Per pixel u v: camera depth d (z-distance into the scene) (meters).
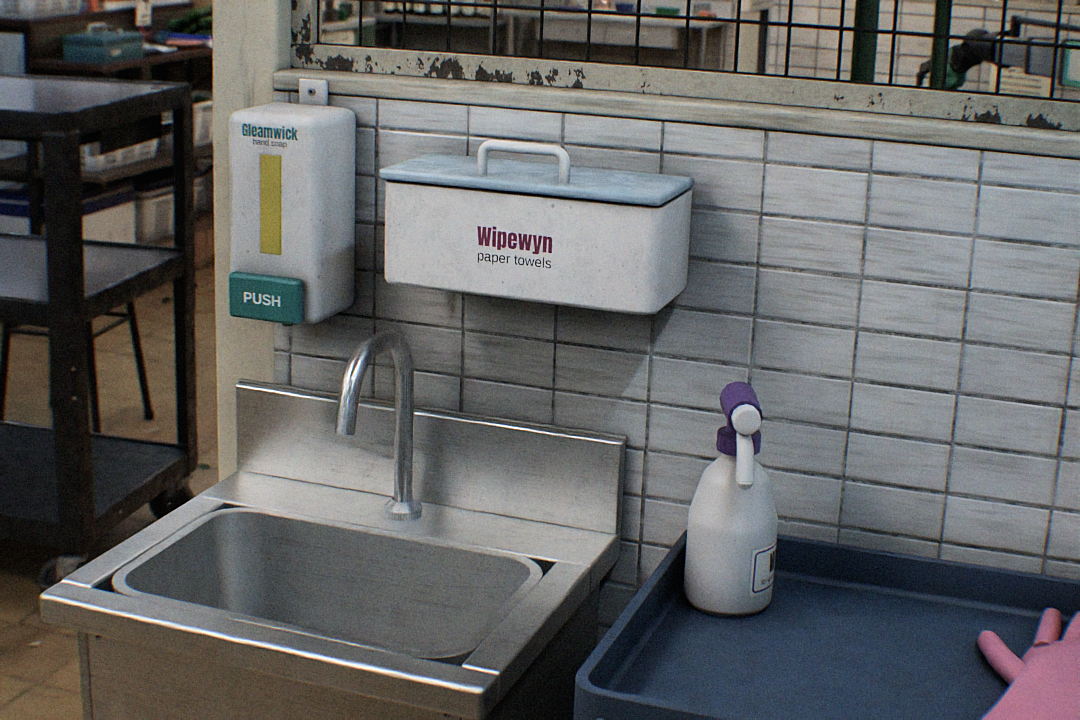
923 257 1.480
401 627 1.620
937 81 3.400
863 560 1.521
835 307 1.519
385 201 1.652
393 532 1.622
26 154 5.842
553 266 1.471
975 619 1.464
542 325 1.626
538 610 1.454
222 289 1.755
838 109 1.512
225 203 1.729
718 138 1.519
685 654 1.381
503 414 1.664
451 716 1.355
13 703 2.956
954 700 1.309
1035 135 1.417
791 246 1.520
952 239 1.467
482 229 1.486
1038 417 1.477
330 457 1.728
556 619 1.469
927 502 1.533
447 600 1.599
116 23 5.875
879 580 1.520
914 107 1.487
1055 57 1.445
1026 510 1.501
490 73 1.621
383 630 1.627
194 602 1.606
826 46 3.934
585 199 1.453
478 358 1.658
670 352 1.586
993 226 1.451
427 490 1.697
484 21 9.231
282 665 1.365
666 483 1.620
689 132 1.528
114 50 5.406
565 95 1.558
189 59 6.404
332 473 1.732
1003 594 1.481
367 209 1.662
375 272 1.675
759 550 1.440
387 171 1.500
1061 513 1.491
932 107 1.481
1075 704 1.252
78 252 3.152
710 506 1.438
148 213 6.133
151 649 1.449
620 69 1.575
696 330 1.572
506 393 1.657
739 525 1.429
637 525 1.642
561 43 9.493
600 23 8.874
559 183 1.459
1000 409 1.488
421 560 1.604
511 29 9.055
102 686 1.480
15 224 5.659
